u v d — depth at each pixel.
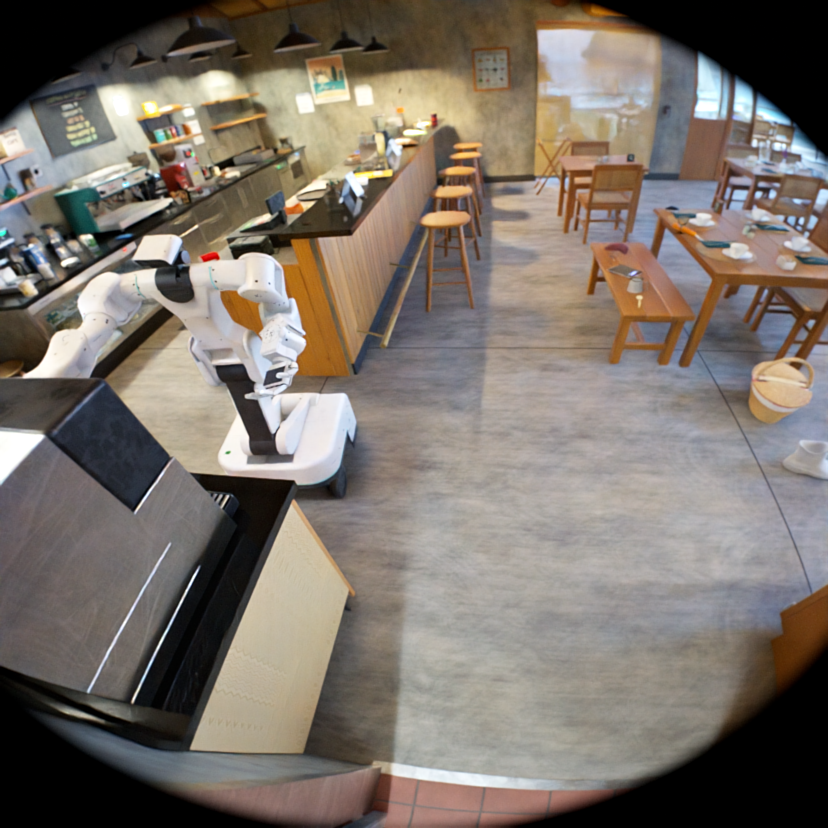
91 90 3.263
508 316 3.249
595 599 1.589
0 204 2.624
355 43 3.382
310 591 1.272
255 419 1.735
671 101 4.990
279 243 2.505
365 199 2.472
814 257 2.081
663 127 5.284
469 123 5.725
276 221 2.555
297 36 2.467
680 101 4.960
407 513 1.998
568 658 1.435
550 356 2.806
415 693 1.406
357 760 1.250
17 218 2.927
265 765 0.756
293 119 5.998
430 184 5.732
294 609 1.163
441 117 5.717
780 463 1.942
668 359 2.572
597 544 1.767
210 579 0.922
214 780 0.466
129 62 3.590
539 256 4.040
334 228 2.102
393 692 1.416
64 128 3.125
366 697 1.411
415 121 5.811
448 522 1.937
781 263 2.016
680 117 5.127
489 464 2.169
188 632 0.830
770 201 3.693
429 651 1.516
